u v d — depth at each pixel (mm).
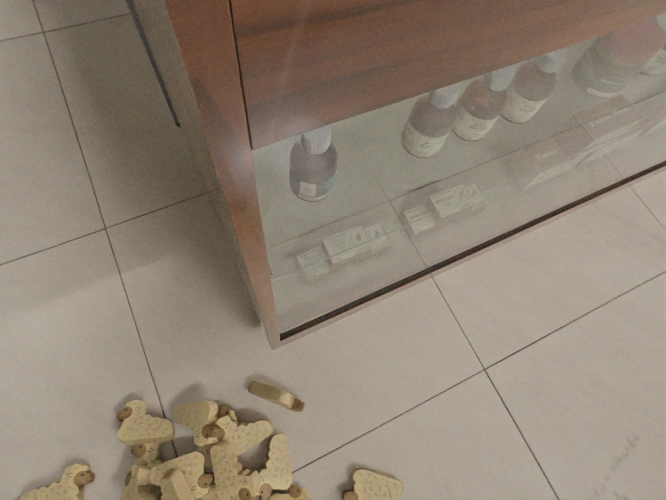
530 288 942
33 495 698
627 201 1056
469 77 222
